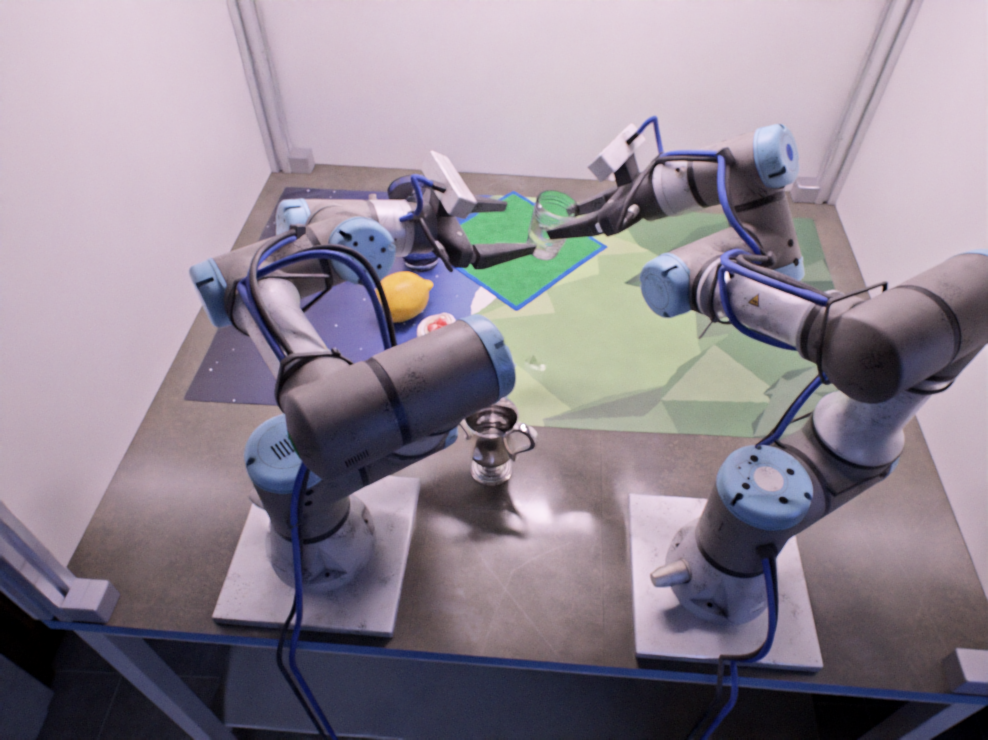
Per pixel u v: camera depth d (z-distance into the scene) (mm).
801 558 894
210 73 1149
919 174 1085
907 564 891
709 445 1006
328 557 809
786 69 1241
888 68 1188
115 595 835
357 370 537
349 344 1121
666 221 1345
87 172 857
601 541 904
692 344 1134
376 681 1323
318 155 1438
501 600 851
